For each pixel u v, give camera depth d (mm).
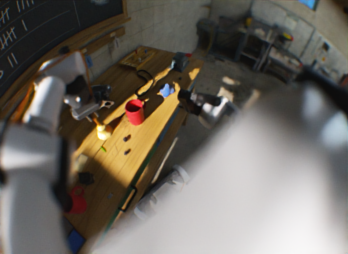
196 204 53
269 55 2214
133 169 511
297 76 2445
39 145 114
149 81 816
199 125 1690
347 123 80
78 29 499
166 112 684
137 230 50
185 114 1382
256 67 2740
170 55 1022
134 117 575
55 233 69
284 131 60
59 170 128
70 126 597
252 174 51
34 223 55
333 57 1549
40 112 155
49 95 183
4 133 74
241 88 2191
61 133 568
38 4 214
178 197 61
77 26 483
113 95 735
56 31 389
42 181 102
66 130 581
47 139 130
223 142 83
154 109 691
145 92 741
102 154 533
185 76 865
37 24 274
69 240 286
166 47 1603
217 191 54
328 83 104
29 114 141
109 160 522
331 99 100
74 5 388
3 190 50
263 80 2446
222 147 79
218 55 2762
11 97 288
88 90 355
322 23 1238
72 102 327
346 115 81
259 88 2259
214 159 74
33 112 145
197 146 1524
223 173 61
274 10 1837
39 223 60
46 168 114
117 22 652
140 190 941
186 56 842
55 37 402
